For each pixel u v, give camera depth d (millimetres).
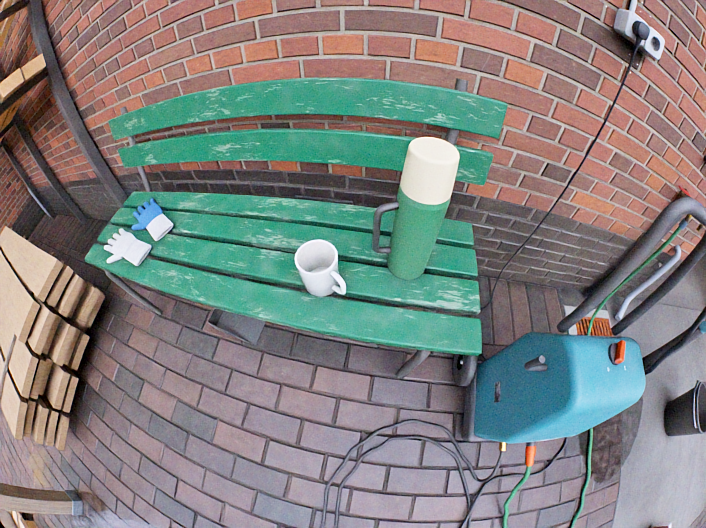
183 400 753
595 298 326
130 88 533
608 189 559
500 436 487
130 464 545
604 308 964
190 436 676
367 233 633
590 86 358
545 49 342
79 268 1095
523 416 427
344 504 585
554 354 390
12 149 665
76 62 368
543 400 379
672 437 422
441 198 363
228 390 798
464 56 425
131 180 945
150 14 331
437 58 447
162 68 496
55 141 693
